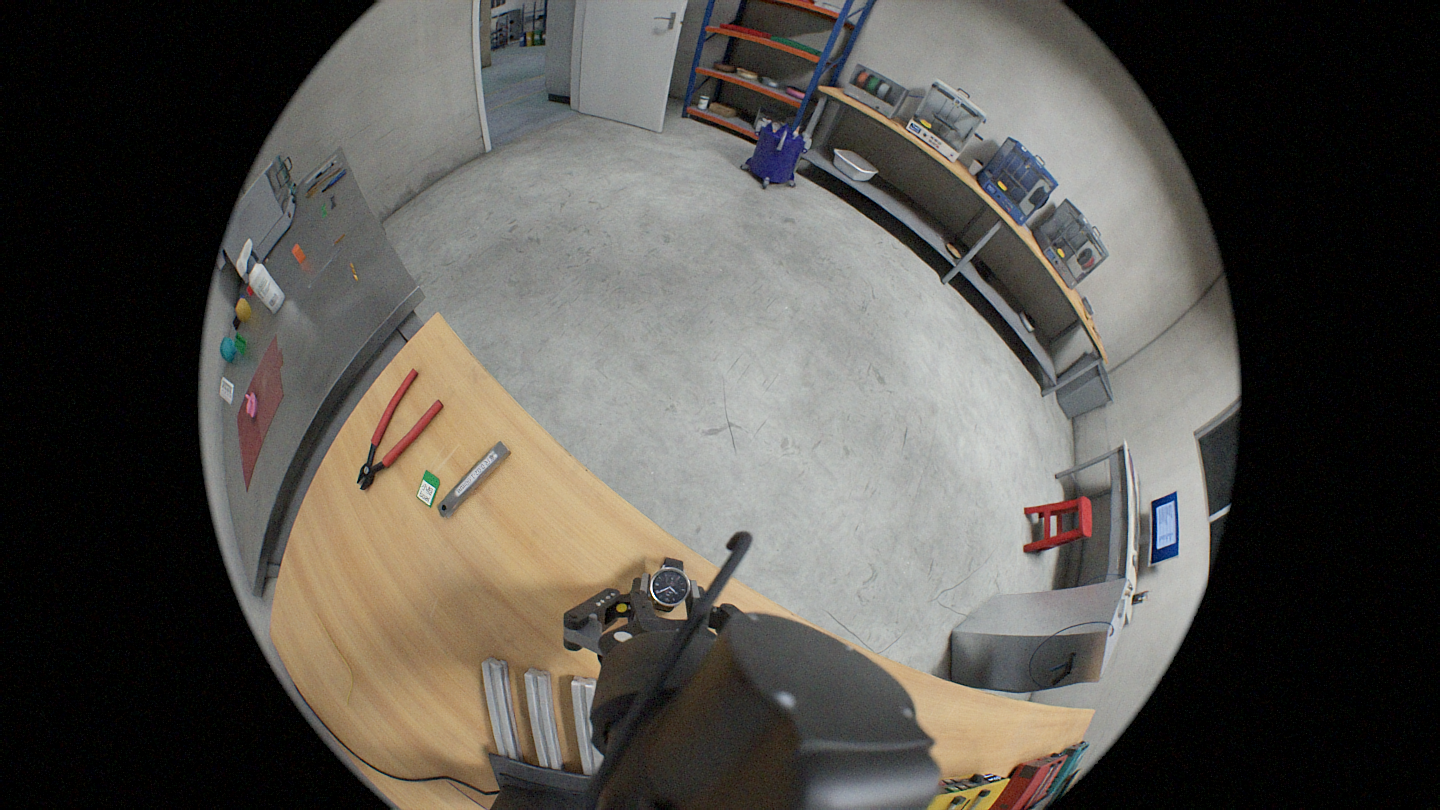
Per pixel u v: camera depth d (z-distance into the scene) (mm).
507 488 260
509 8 4628
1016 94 880
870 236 1993
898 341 1595
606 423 1089
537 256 1308
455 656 173
